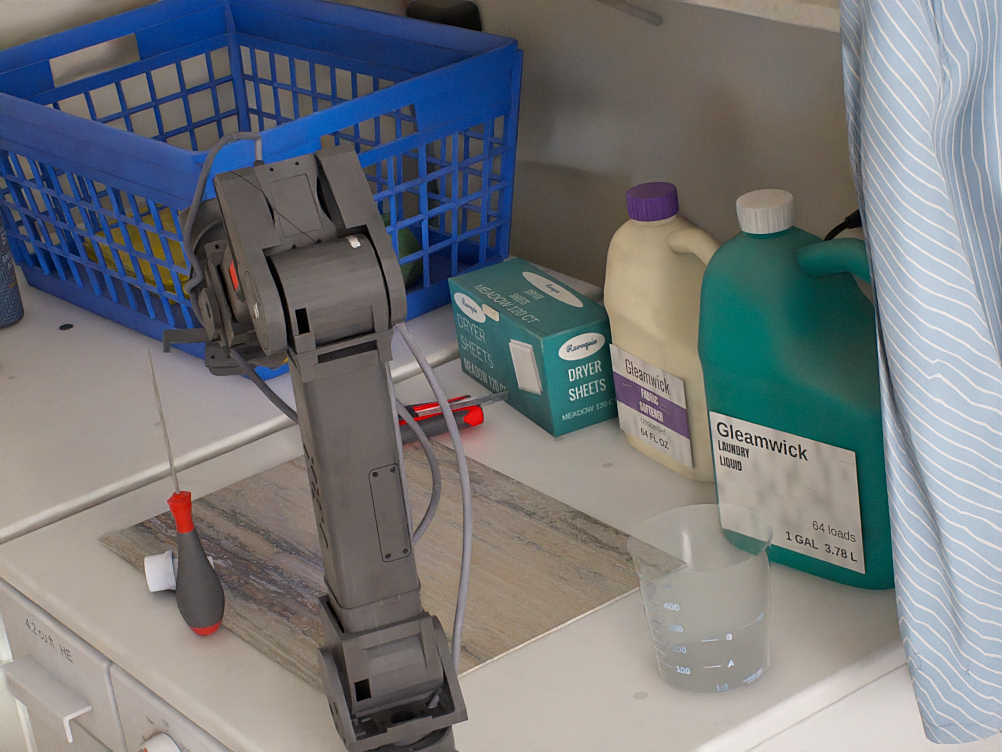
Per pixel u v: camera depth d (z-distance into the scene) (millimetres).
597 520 1883
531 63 2502
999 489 1432
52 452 2160
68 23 2745
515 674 1688
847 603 1716
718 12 2217
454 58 2379
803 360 1699
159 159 2160
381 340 1396
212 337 1662
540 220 2594
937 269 1350
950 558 1427
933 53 1299
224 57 2877
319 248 1391
